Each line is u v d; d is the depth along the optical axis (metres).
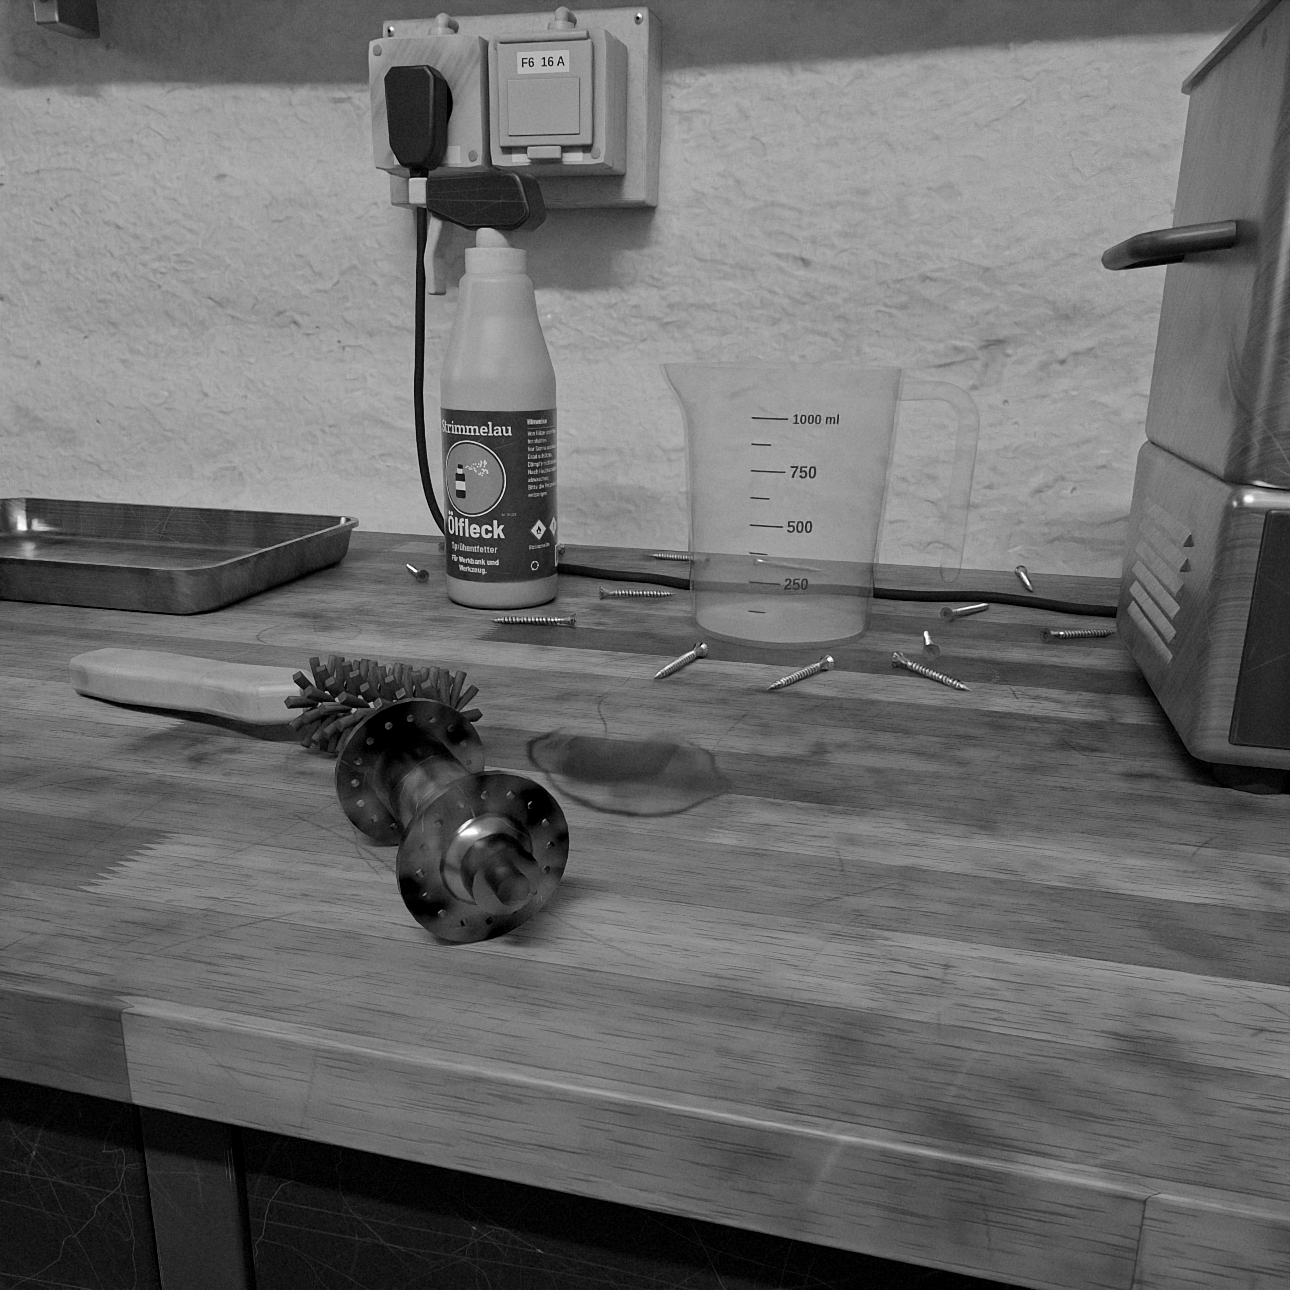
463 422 0.642
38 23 0.861
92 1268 0.348
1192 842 0.378
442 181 0.635
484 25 0.797
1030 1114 0.245
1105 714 0.504
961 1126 0.241
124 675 0.481
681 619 0.657
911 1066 0.261
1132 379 0.789
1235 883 0.350
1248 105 0.403
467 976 0.294
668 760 0.441
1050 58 0.748
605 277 0.861
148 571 0.632
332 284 0.918
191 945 0.307
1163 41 0.728
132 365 0.973
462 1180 0.302
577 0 0.818
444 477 0.667
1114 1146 0.236
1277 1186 0.226
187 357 0.964
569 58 0.734
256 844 0.367
